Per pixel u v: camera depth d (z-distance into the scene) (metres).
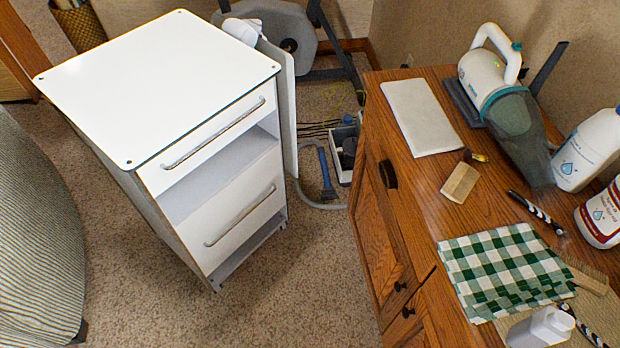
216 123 0.840
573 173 0.726
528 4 0.942
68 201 1.412
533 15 0.930
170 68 0.877
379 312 1.243
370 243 1.233
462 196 0.747
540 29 0.913
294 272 1.478
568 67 0.846
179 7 1.955
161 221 0.978
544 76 0.815
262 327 1.348
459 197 0.744
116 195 1.691
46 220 1.159
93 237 1.559
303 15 1.747
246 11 1.675
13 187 1.044
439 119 0.876
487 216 0.725
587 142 0.680
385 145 0.932
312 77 2.100
